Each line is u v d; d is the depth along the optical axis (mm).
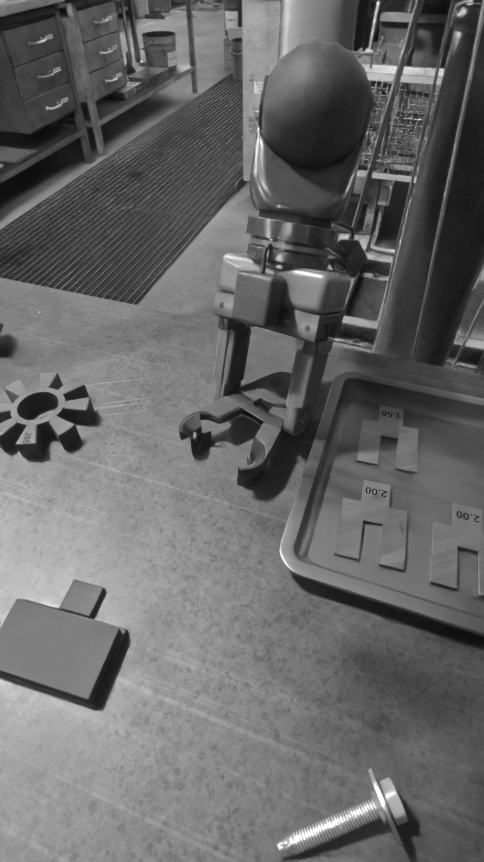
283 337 522
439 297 916
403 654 301
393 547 345
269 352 505
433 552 342
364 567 339
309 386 372
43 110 2744
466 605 320
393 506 373
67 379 481
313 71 287
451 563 336
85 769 264
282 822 247
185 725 277
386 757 265
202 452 414
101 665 287
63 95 2862
